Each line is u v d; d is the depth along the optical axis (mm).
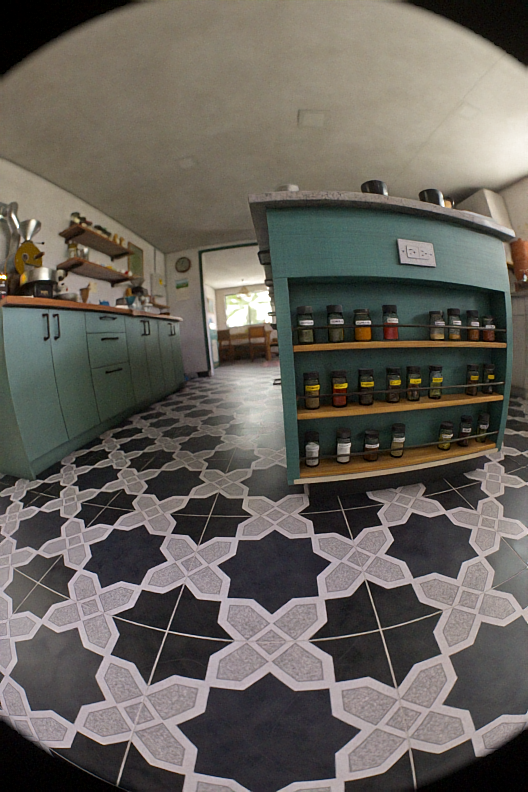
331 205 541
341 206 543
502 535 425
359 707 162
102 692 151
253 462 1084
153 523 686
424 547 493
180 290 3816
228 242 3619
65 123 550
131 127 888
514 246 1269
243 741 115
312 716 161
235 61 492
